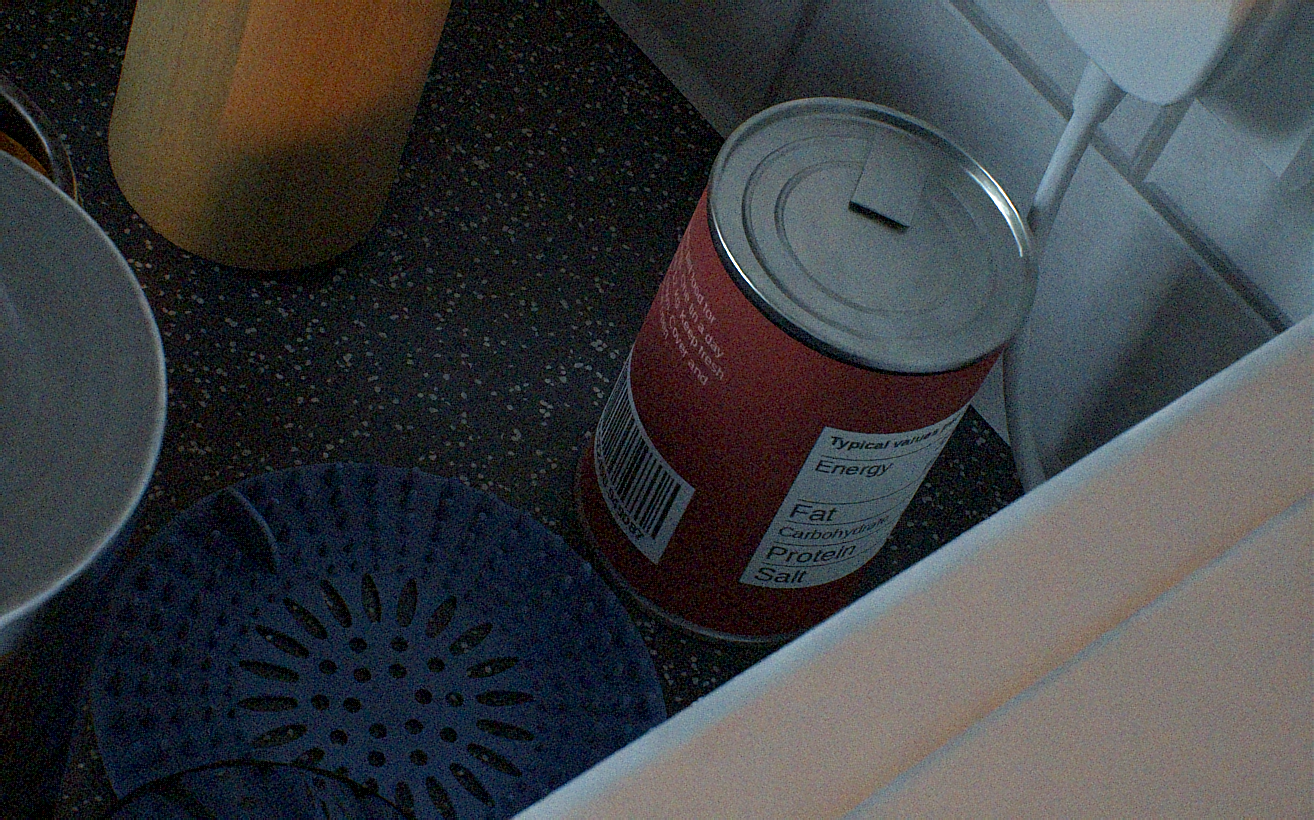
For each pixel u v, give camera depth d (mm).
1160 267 690
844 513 643
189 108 664
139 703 622
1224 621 376
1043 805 349
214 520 657
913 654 357
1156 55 587
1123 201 690
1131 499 384
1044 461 742
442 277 724
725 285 608
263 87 651
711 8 774
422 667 649
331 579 657
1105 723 360
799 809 338
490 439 697
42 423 391
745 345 610
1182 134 669
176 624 637
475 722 645
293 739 630
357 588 657
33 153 578
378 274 718
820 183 630
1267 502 391
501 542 677
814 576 662
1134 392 712
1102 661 366
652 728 649
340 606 655
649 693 654
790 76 761
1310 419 403
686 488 646
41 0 740
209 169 674
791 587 664
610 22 798
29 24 734
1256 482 393
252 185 676
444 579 666
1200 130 664
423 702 646
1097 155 691
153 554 647
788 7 751
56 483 386
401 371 701
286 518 663
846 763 344
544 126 766
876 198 629
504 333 718
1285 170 606
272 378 689
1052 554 374
